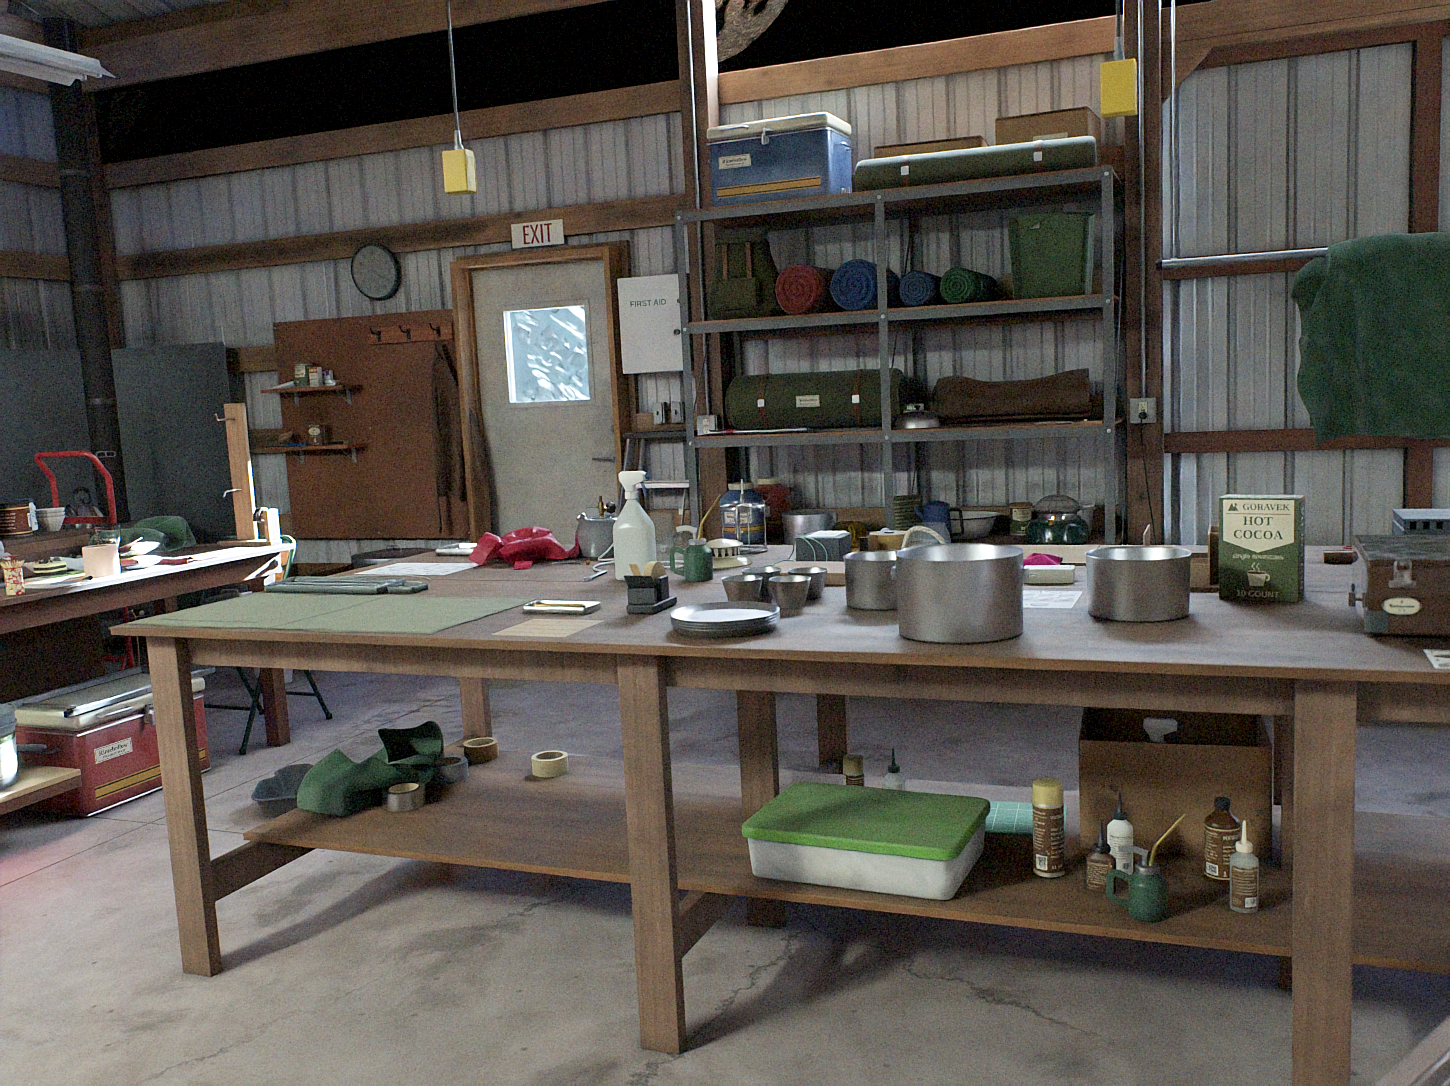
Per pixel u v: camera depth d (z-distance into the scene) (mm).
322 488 7091
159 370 7243
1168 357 5498
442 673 2668
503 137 6443
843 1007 2700
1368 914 2418
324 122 6846
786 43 5845
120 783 4330
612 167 6246
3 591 3980
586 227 6300
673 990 2522
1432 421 4510
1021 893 2593
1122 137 5371
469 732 4100
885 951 2954
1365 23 4955
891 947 2973
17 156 7020
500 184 6485
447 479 6662
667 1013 2535
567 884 3451
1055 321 5585
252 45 6666
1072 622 2375
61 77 5613
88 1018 2814
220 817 4162
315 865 3685
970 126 5593
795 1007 2710
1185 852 2757
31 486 6941
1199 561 2760
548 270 6424
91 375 6756
